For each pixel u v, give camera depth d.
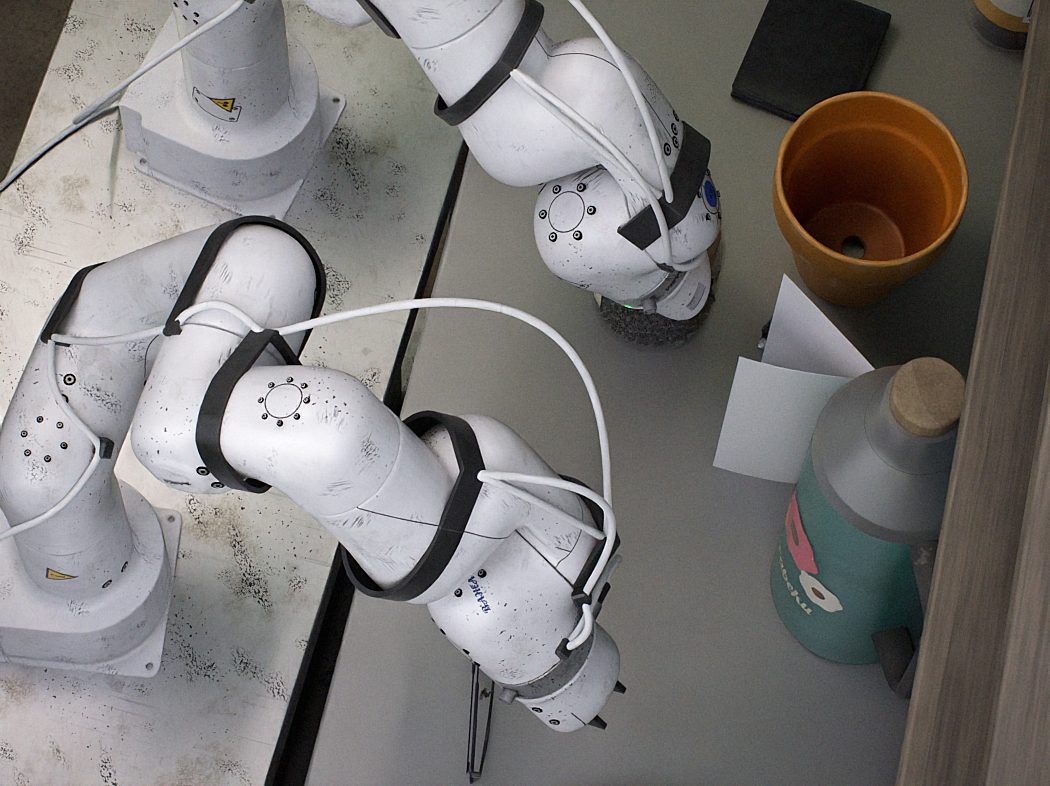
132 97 2.237
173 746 2.115
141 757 2.111
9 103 3.176
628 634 2.116
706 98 2.291
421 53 1.853
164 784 2.103
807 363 2.079
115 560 2.042
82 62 2.333
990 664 1.631
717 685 2.103
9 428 1.914
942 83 2.303
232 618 2.154
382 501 1.734
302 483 1.706
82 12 2.351
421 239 2.280
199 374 1.742
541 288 2.223
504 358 2.199
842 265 2.103
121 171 2.296
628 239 1.916
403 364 2.906
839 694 2.103
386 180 2.299
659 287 1.985
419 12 1.824
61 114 2.314
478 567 1.819
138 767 2.108
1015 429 1.687
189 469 1.745
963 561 1.655
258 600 2.160
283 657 2.143
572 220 1.926
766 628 2.121
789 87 2.276
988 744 1.246
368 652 2.105
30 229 2.274
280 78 2.191
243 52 2.115
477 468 1.775
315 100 2.240
